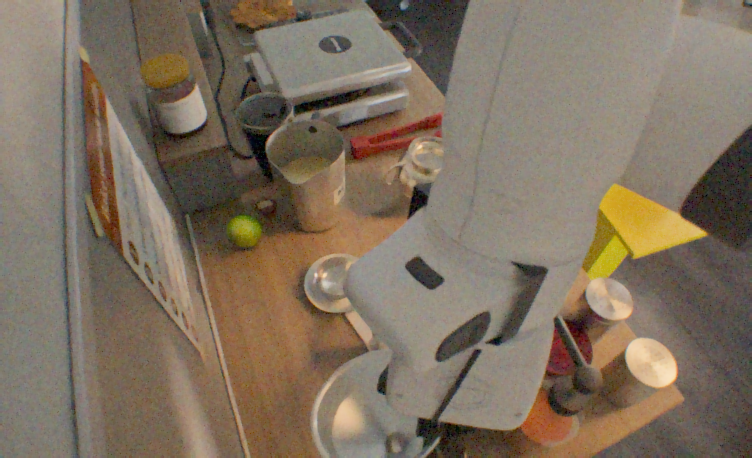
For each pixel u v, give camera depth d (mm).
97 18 533
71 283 235
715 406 1497
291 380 615
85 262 255
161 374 340
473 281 214
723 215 203
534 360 273
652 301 1738
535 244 202
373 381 452
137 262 374
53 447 172
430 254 229
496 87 171
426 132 924
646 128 213
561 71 157
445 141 209
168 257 511
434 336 199
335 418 427
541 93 163
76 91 343
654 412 604
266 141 725
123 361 272
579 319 633
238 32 1125
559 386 457
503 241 204
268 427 578
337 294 662
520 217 197
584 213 201
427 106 973
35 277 206
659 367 551
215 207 789
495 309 212
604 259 1074
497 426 316
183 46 855
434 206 229
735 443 1423
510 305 215
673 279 1802
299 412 591
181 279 544
